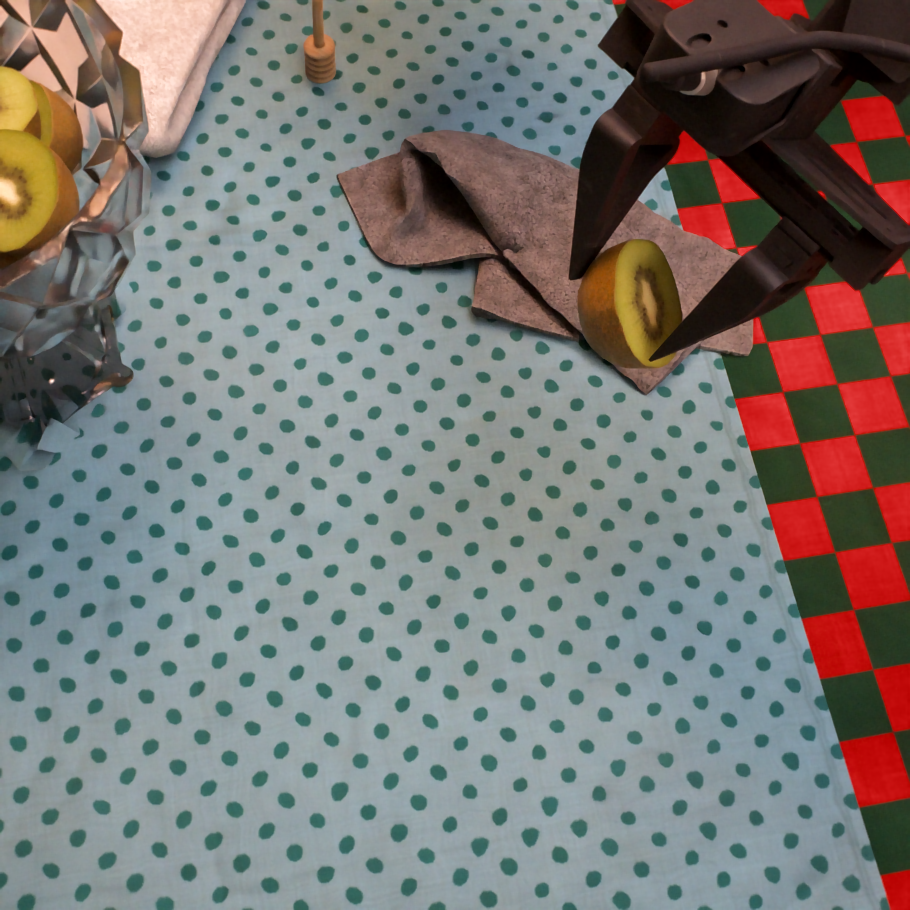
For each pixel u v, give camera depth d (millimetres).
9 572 706
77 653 690
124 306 777
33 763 665
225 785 665
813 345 797
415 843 659
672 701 697
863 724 699
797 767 686
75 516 722
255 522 727
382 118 850
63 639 693
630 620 715
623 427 765
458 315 791
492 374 775
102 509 725
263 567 716
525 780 675
